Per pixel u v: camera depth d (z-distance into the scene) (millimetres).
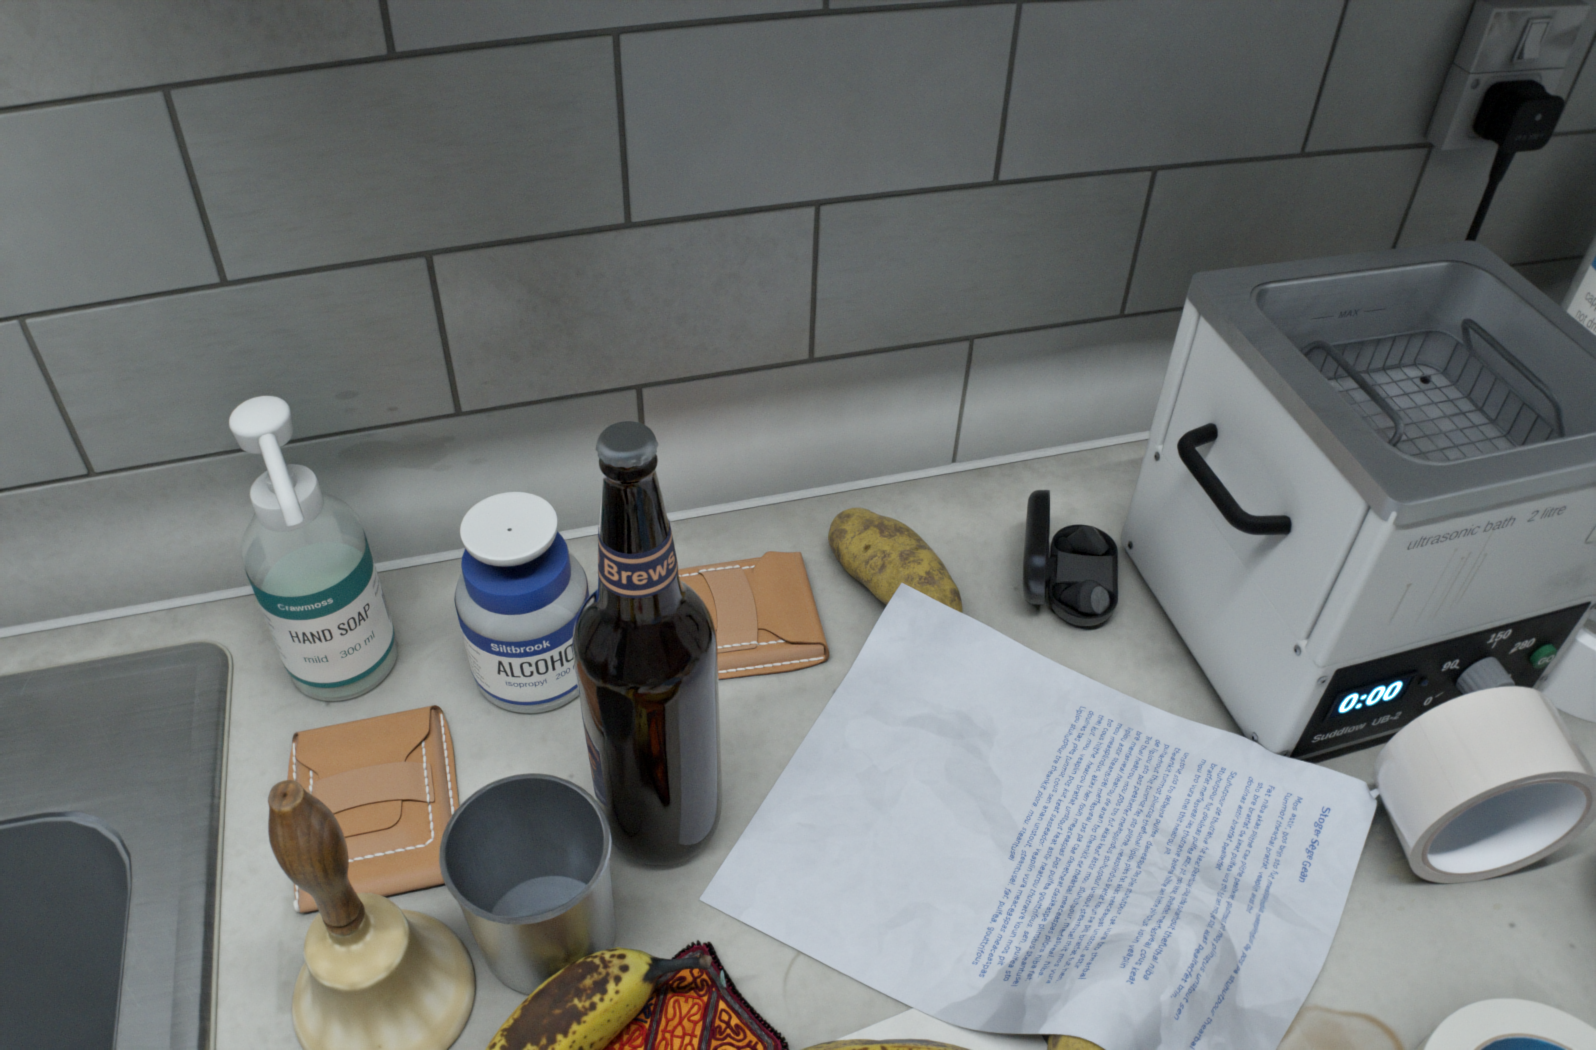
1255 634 581
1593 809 515
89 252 523
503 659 592
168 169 509
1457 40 644
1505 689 522
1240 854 566
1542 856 542
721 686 641
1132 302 716
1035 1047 497
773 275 636
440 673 643
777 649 647
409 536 690
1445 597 525
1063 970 501
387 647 631
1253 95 636
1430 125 680
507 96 532
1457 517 482
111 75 475
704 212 600
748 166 589
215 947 520
